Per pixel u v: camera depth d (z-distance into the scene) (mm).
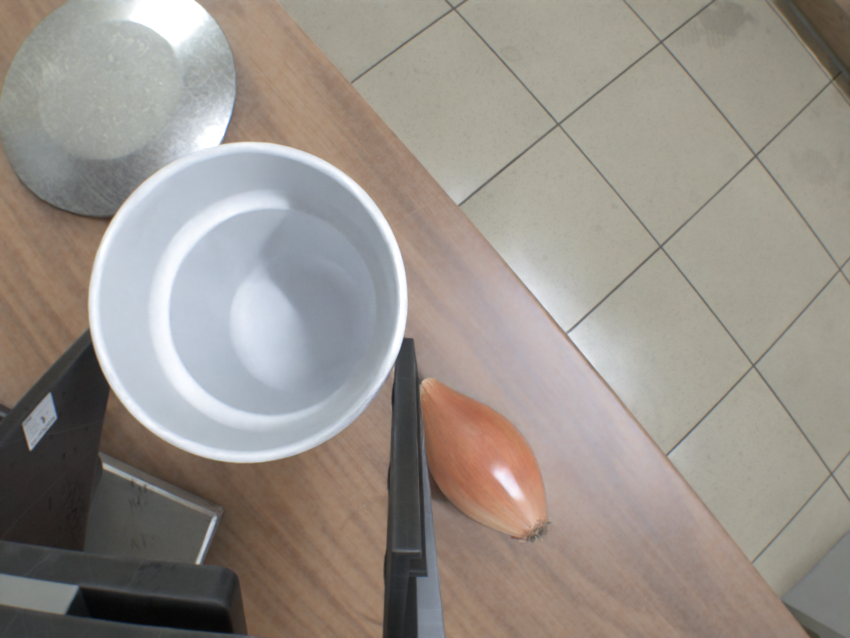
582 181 1077
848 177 1142
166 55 251
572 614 265
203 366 195
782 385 1093
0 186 251
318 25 1048
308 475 258
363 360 182
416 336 266
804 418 1094
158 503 236
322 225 189
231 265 223
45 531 118
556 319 1055
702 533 274
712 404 1075
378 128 271
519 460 228
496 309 271
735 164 1114
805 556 1077
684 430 1066
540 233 1063
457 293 269
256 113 266
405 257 268
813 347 1106
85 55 247
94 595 85
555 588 265
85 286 253
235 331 251
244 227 196
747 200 1111
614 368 1060
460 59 1070
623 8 1112
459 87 1066
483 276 271
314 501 257
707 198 1102
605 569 268
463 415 236
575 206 1073
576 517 268
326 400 180
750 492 1073
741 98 1126
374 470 261
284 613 252
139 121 247
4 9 256
